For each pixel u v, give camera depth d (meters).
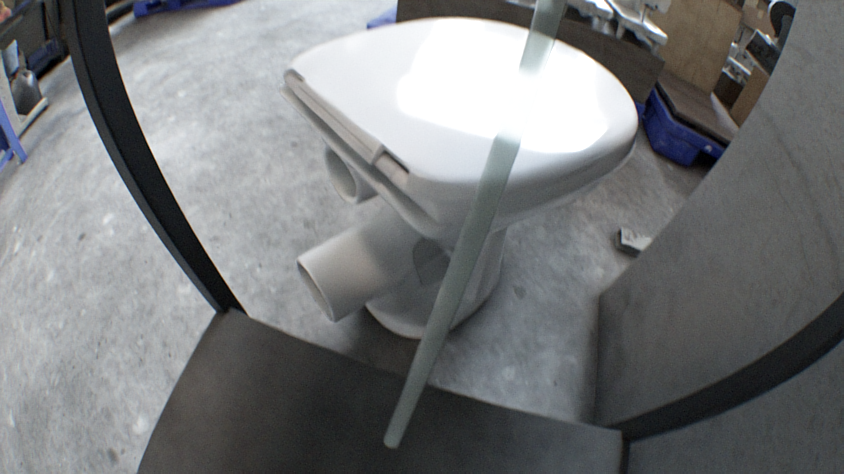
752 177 0.305
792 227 0.224
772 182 0.265
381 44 0.356
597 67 0.421
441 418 0.331
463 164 0.240
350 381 0.342
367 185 0.309
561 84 0.353
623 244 0.802
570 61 0.411
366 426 0.317
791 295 0.211
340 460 0.293
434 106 0.281
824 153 0.167
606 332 0.617
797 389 0.164
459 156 0.244
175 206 0.243
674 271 0.452
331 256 0.420
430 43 0.373
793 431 0.145
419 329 0.593
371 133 0.249
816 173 0.184
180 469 0.252
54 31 1.171
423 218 0.246
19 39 0.795
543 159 0.258
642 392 0.433
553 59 0.402
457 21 0.446
